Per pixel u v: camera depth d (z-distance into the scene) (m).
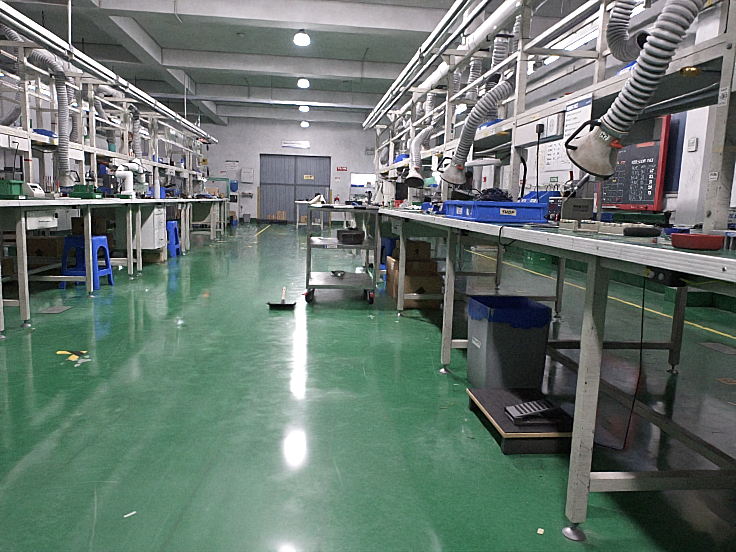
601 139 1.644
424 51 3.871
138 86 12.624
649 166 5.928
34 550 1.330
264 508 1.543
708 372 3.006
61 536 1.388
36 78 5.176
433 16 7.333
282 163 18.637
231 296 4.764
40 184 5.314
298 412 2.242
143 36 8.728
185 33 8.873
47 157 11.226
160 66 9.940
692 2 1.390
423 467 1.814
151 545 1.364
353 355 3.090
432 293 4.496
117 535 1.399
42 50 4.822
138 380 2.556
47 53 4.880
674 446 2.045
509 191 2.748
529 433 1.910
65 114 4.694
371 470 1.782
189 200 7.908
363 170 18.685
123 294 4.680
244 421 2.133
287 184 18.740
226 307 4.289
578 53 2.674
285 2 7.109
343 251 9.250
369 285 4.597
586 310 1.388
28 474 1.682
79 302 4.283
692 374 2.958
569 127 2.121
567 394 2.571
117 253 7.759
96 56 9.698
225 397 2.379
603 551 1.404
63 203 3.823
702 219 4.971
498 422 1.988
